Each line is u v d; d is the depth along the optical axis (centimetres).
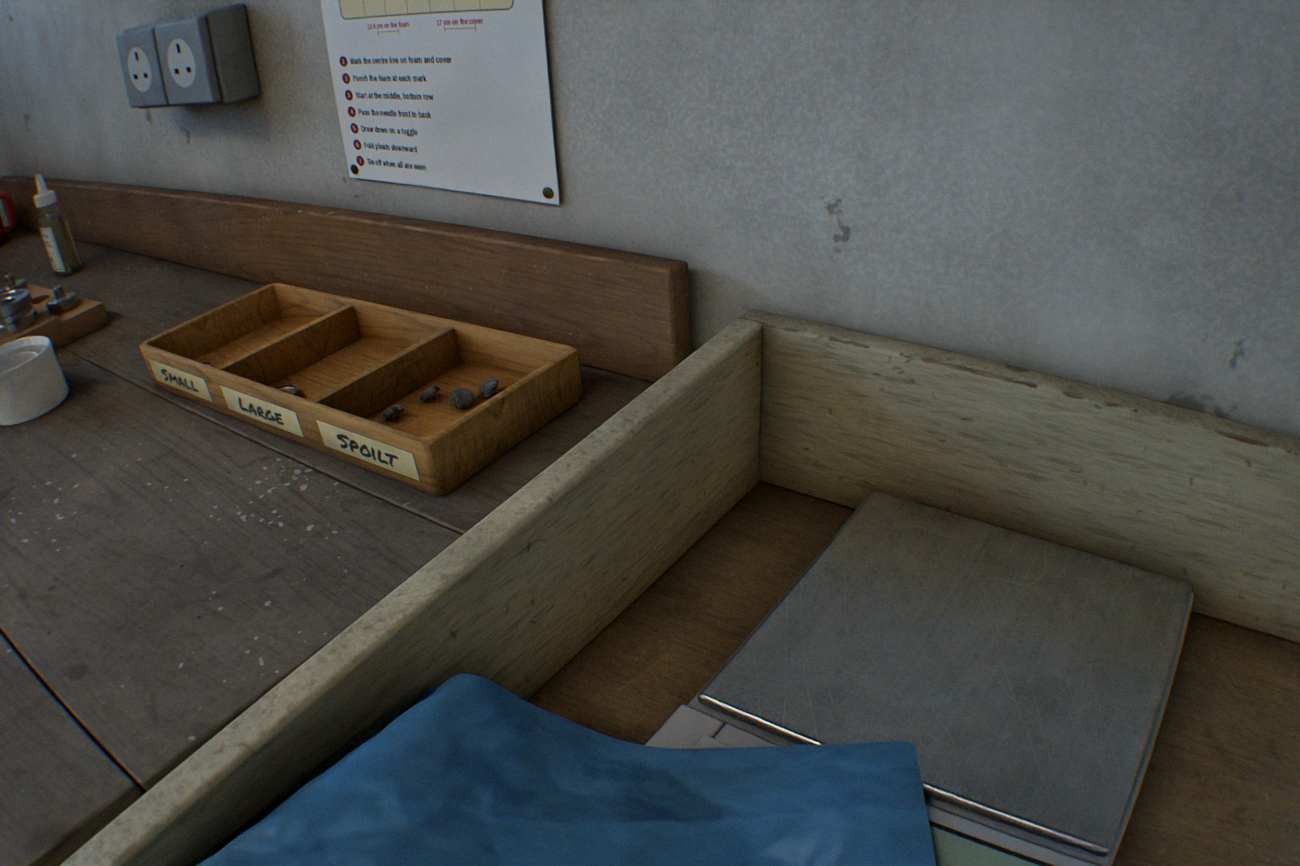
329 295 62.4
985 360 43.6
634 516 43.2
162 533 43.7
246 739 26.9
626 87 47.4
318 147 65.4
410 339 59.8
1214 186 33.2
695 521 49.3
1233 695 37.1
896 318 46.4
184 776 25.5
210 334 61.8
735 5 41.0
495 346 55.4
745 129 45.0
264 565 41.2
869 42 38.5
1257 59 28.9
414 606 31.9
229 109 69.5
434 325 57.5
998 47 35.3
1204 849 30.0
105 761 30.1
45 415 56.6
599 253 52.9
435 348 55.6
